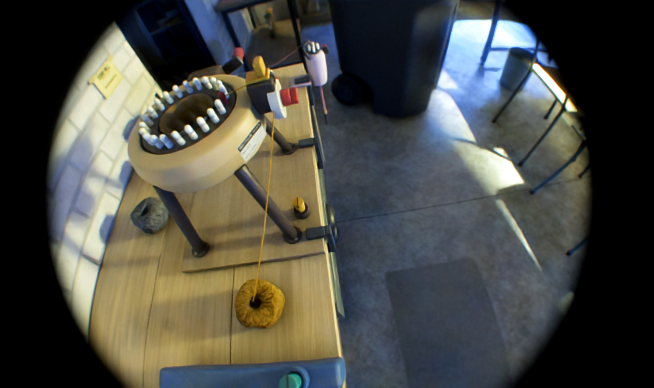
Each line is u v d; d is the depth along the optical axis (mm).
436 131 1552
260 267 485
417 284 1091
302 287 451
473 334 938
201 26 1522
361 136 1632
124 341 439
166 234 566
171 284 495
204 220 551
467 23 2303
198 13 1444
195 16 1457
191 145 317
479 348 905
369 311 1065
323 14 2657
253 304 412
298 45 1871
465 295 1027
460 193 1293
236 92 362
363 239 1249
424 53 1229
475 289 1031
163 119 367
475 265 1086
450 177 1356
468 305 1003
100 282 523
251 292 405
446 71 1879
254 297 408
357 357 975
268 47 2202
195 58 2812
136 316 466
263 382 296
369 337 1009
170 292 485
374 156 1524
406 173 1418
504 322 935
